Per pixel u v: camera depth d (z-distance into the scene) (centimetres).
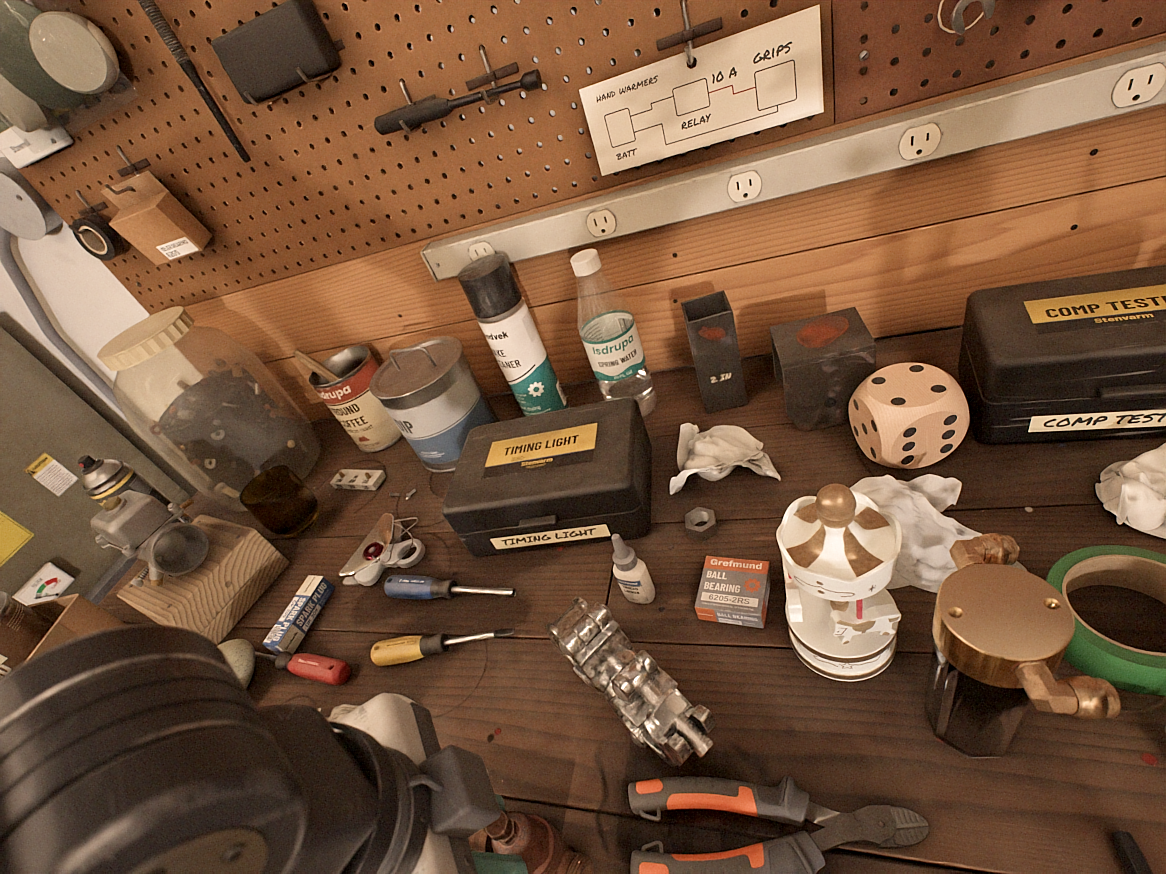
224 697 16.8
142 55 67.0
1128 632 41.0
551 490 59.3
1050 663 29.4
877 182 60.1
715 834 40.4
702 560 57.3
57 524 111.3
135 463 125.2
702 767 43.7
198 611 69.6
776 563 54.3
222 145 72.8
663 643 52.6
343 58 62.6
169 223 77.2
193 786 13.7
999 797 36.9
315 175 73.0
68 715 14.7
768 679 46.9
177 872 13.9
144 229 78.7
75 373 117.9
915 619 46.5
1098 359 47.1
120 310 101.8
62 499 112.4
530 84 58.3
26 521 106.9
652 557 59.6
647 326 78.4
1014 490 51.7
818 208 63.2
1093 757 36.8
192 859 14.0
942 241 62.8
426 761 27.1
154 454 133.6
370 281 82.9
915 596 47.8
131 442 132.0
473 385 78.6
